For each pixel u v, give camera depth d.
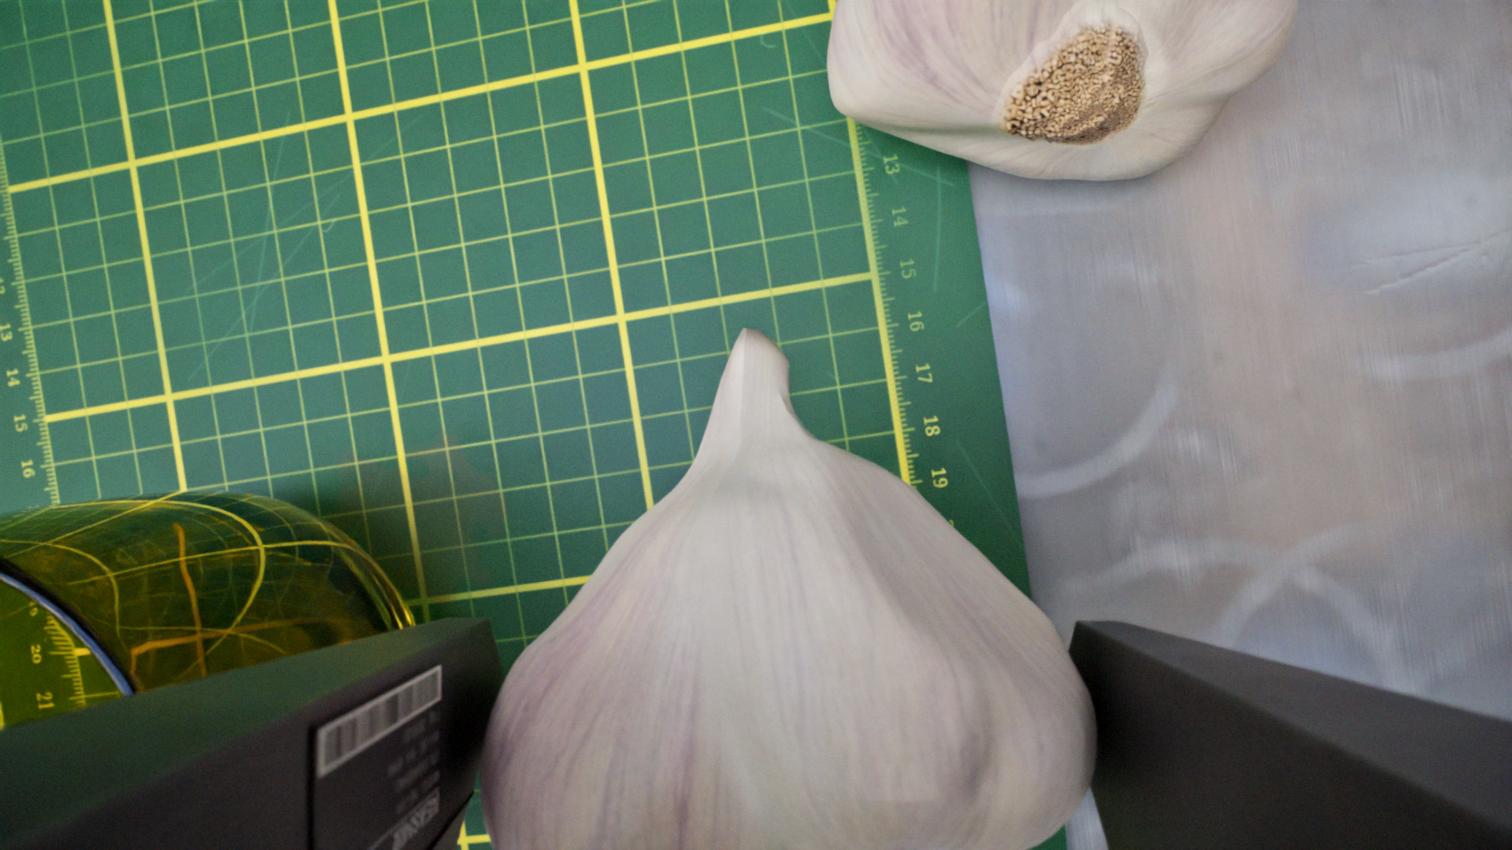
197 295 0.209
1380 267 0.181
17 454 0.216
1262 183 0.183
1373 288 0.181
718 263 0.195
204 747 0.061
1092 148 0.161
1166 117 0.157
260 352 0.208
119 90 0.210
